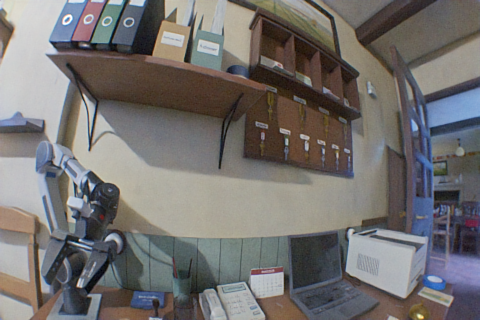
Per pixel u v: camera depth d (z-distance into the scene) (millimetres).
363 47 1278
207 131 670
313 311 478
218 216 663
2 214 251
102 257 236
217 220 660
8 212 264
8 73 294
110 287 471
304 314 492
